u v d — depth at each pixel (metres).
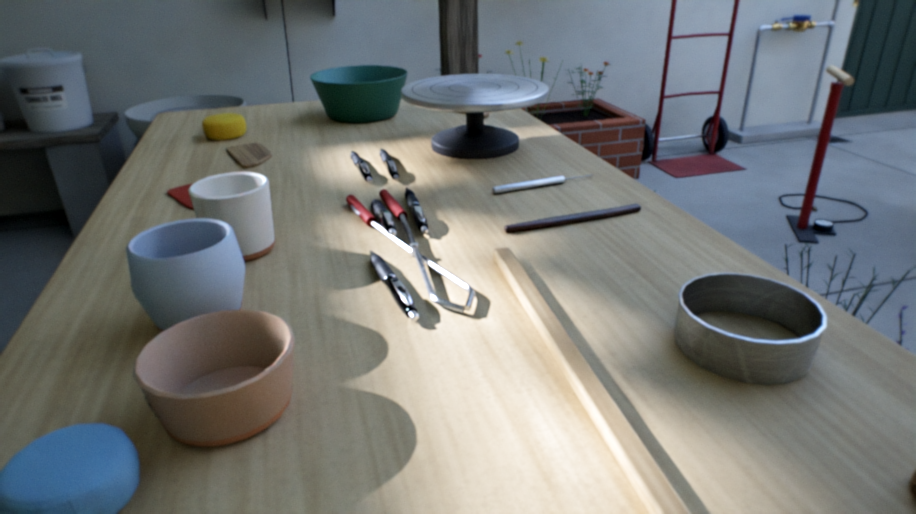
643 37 3.324
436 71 3.104
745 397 0.428
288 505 0.353
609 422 0.391
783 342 0.423
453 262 0.619
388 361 0.474
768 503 0.348
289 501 0.356
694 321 0.454
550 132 1.035
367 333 0.508
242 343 0.455
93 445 0.354
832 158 3.338
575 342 0.491
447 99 0.864
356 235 0.681
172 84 2.808
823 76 3.744
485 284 0.578
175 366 0.433
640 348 0.482
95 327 0.525
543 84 0.942
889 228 2.528
